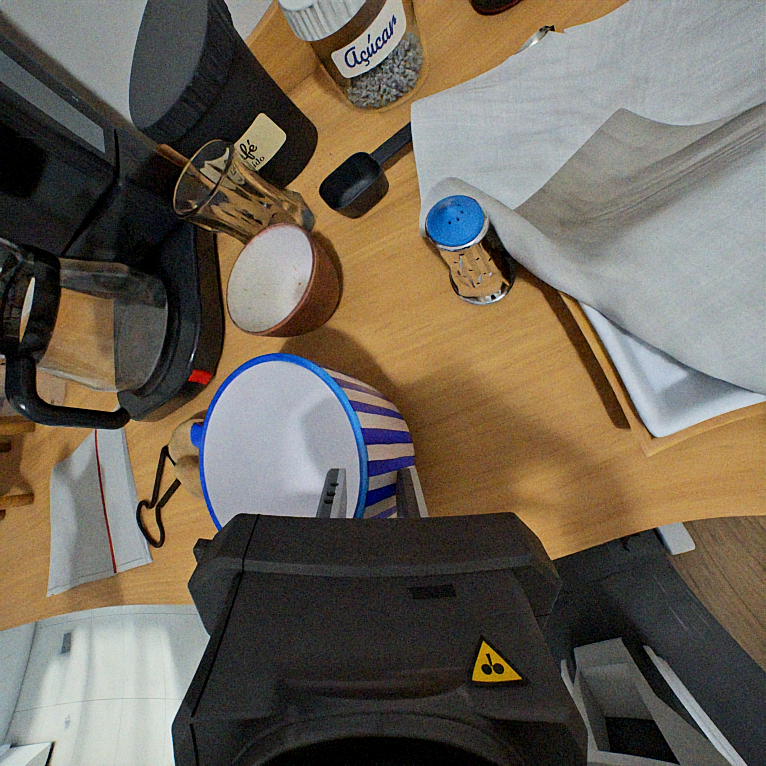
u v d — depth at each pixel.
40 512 0.555
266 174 0.296
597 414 0.186
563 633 0.743
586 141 0.192
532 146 0.208
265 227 0.238
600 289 0.138
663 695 0.538
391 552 0.098
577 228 0.185
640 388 0.137
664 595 0.663
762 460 0.147
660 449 0.139
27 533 0.571
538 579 0.093
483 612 0.077
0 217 0.256
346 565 0.093
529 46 0.217
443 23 0.261
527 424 0.205
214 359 0.319
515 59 0.217
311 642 0.071
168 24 0.219
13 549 0.588
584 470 0.185
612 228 0.161
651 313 0.128
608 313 0.140
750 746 0.617
